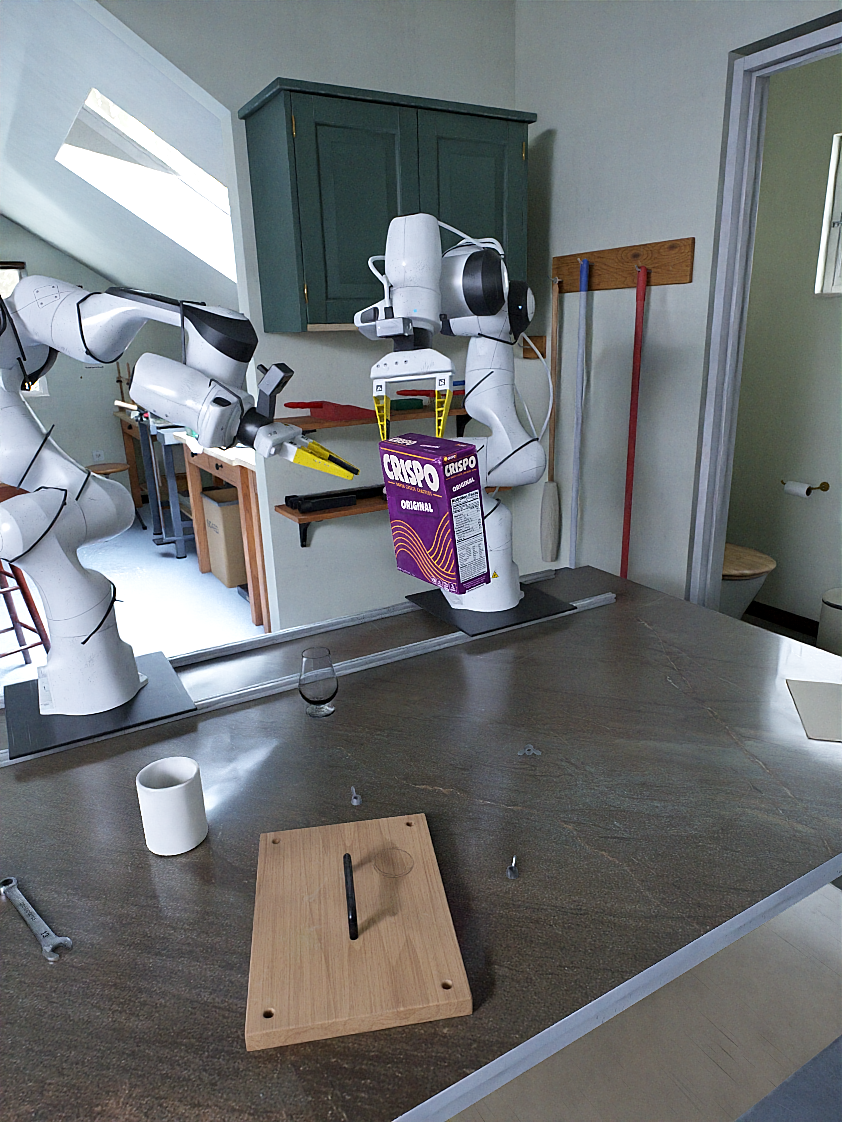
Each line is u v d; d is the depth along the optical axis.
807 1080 0.637
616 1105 1.152
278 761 1.186
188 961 0.813
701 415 2.194
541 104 2.511
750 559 2.980
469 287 1.166
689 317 2.156
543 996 0.757
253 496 3.325
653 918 0.852
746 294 2.080
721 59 1.929
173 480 4.686
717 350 2.084
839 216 2.997
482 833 1.003
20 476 1.243
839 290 3.050
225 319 1.124
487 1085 0.714
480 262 1.156
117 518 1.291
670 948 0.811
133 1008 0.758
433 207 2.218
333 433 2.581
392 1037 0.719
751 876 0.911
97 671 1.296
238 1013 0.749
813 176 3.008
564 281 2.543
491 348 1.617
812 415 3.192
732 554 3.047
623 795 1.075
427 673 1.472
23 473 1.240
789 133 3.060
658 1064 1.213
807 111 2.982
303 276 2.079
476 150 2.248
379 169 2.107
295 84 1.921
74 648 1.274
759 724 1.251
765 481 3.444
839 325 3.026
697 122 2.021
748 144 1.932
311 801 1.083
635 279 2.278
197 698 1.399
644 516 2.446
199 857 0.974
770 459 3.402
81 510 1.230
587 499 2.667
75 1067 0.699
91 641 1.281
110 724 1.262
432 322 1.119
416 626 1.705
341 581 2.742
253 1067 0.694
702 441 2.224
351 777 1.138
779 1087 0.632
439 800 1.076
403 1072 0.685
